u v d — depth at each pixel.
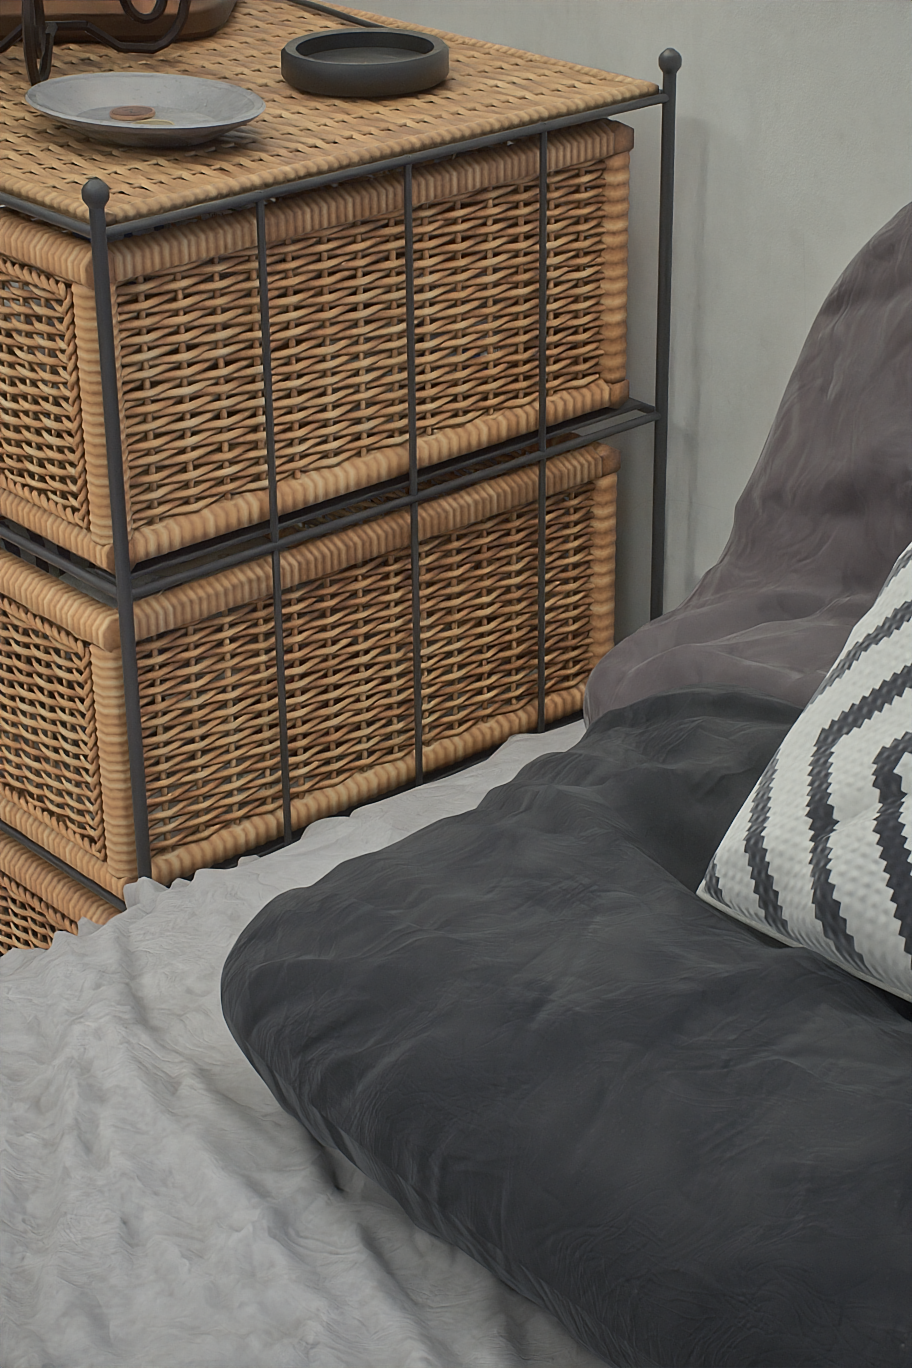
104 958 1.259
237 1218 1.078
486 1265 1.008
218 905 1.299
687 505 1.670
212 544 1.415
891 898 1.003
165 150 1.391
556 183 1.502
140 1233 1.081
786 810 1.052
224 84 1.440
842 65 1.467
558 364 1.547
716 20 1.528
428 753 1.578
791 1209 0.923
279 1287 1.040
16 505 1.423
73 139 1.419
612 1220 0.950
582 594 1.628
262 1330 1.020
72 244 1.311
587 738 1.255
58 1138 1.135
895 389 1.328
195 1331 1.030
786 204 1.530
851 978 1.038
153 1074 1.168
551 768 1.216
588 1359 1.014
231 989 1.116
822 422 1.368
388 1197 1.099
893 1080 0.977
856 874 1.010
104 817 1.439
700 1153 0.952
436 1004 1.044
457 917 1.094
